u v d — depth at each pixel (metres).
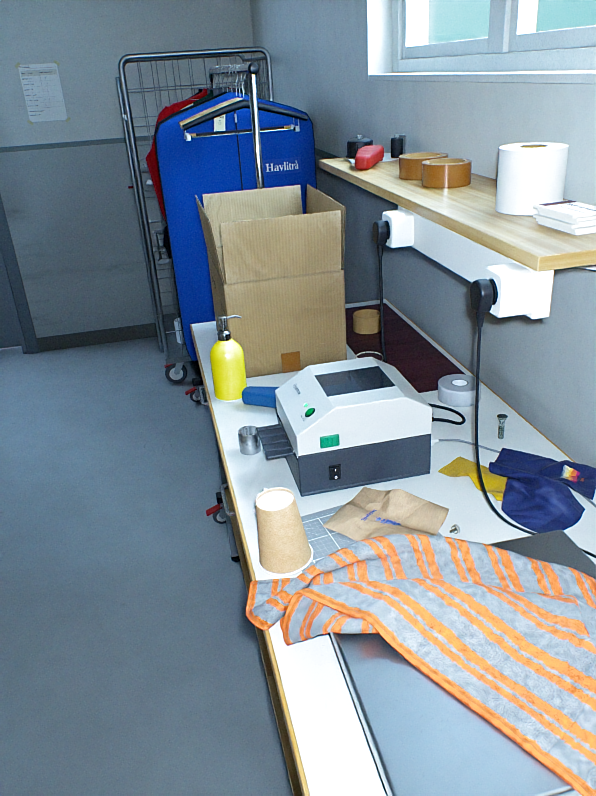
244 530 1.165
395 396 1.200
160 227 4.370
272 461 1.364
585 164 1.184
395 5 2.092
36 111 3.944
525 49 1.470
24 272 4.299
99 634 2.197
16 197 4.109
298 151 2.617
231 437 1.463
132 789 1.715
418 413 1.214
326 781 0.750
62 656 2.123
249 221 1.560
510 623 0.800
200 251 2.685
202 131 2.502
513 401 1.567
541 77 1.273
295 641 0.911
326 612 0.870
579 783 0.654
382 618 0.824
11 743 1.855
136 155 3.316
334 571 0.945
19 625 2.256
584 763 0.671
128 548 2.588
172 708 1.925
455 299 1.793
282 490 1.065
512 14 1.499
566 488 1.164
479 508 1.182
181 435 3.370
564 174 1.129
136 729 1.870
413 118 1.885
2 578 2.475
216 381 1.609
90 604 2.325
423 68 1.962
